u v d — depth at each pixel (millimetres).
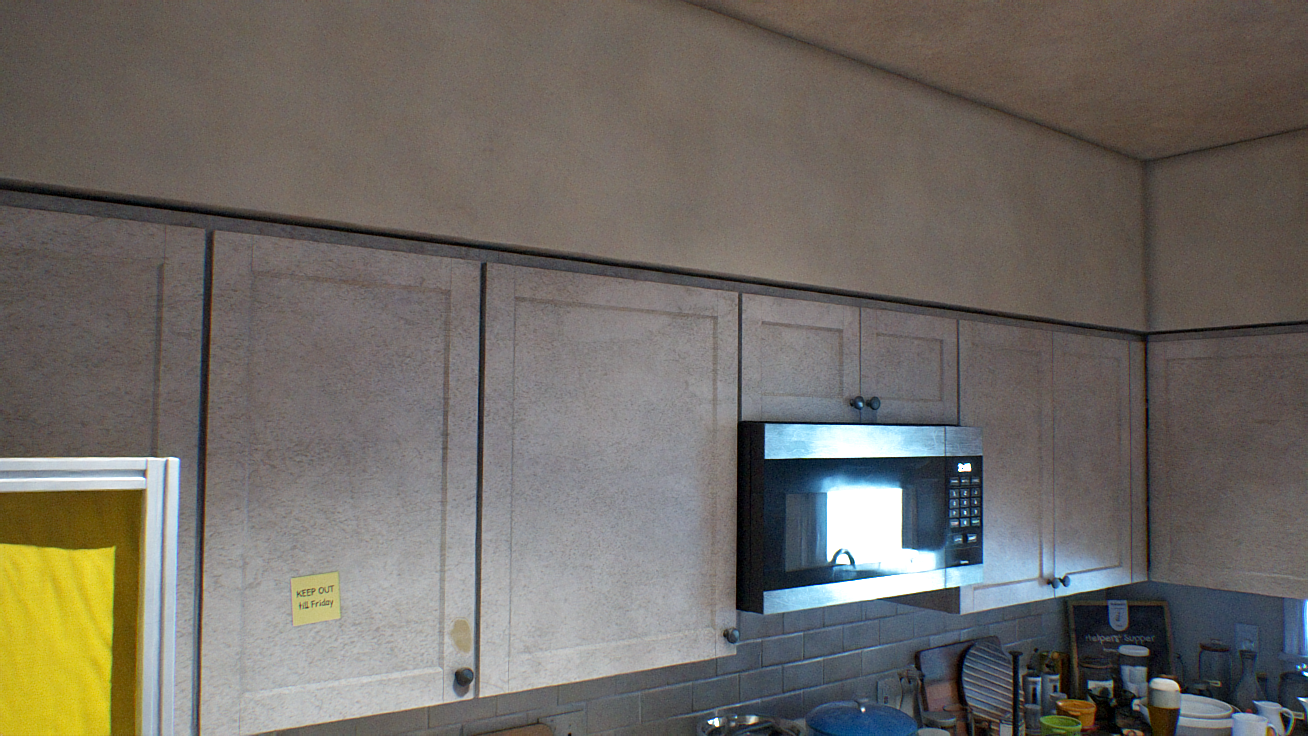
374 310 1613
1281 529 2780
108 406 1372
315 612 1535
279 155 1502
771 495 2018
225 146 1454
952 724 2562
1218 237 2933
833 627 2673
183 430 1425
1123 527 3009
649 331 1949
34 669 894
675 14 1984
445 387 1681
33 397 1317
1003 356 2666
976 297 2556
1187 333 3038
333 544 1558
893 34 2154
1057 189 2813
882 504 2248
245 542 1475
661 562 1946
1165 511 3053
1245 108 2587
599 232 1853
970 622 3038
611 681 2234
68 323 1346
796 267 2163
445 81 1674
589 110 1850
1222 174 2928
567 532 1819
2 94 1283
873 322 2340
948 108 2517
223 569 1451
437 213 1657
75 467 880
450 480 1676
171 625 924
